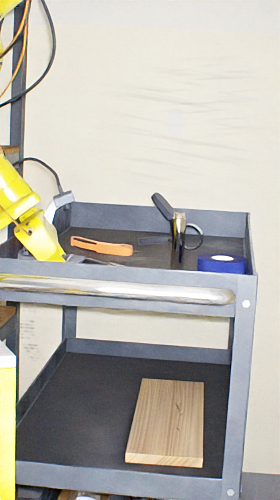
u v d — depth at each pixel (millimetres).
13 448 1104
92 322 2197
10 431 1098
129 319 2185
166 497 1394
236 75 2046
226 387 1940
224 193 2101
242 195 2097
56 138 2122
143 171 2113
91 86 2089
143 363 2089
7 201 1453
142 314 2179
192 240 1975
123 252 1738
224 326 2161
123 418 1724
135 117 2091
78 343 2150
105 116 2099
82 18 2061
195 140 2085
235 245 1936
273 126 2058
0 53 1345
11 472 1109
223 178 2094
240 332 1327
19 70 2083
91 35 2066
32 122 2121
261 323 2149
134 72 2071
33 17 2073
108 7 2049
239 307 1320
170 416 1697
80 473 1403
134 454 1510
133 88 2079
